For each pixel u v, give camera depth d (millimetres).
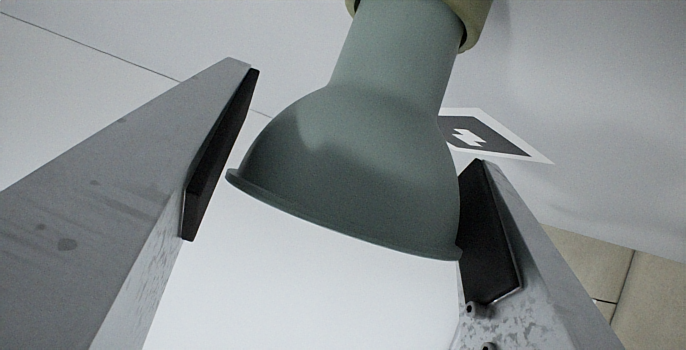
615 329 1341
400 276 682
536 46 89
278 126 57
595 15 68
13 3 268
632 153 136
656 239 346
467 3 59
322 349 619
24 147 372
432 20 60
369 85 59
